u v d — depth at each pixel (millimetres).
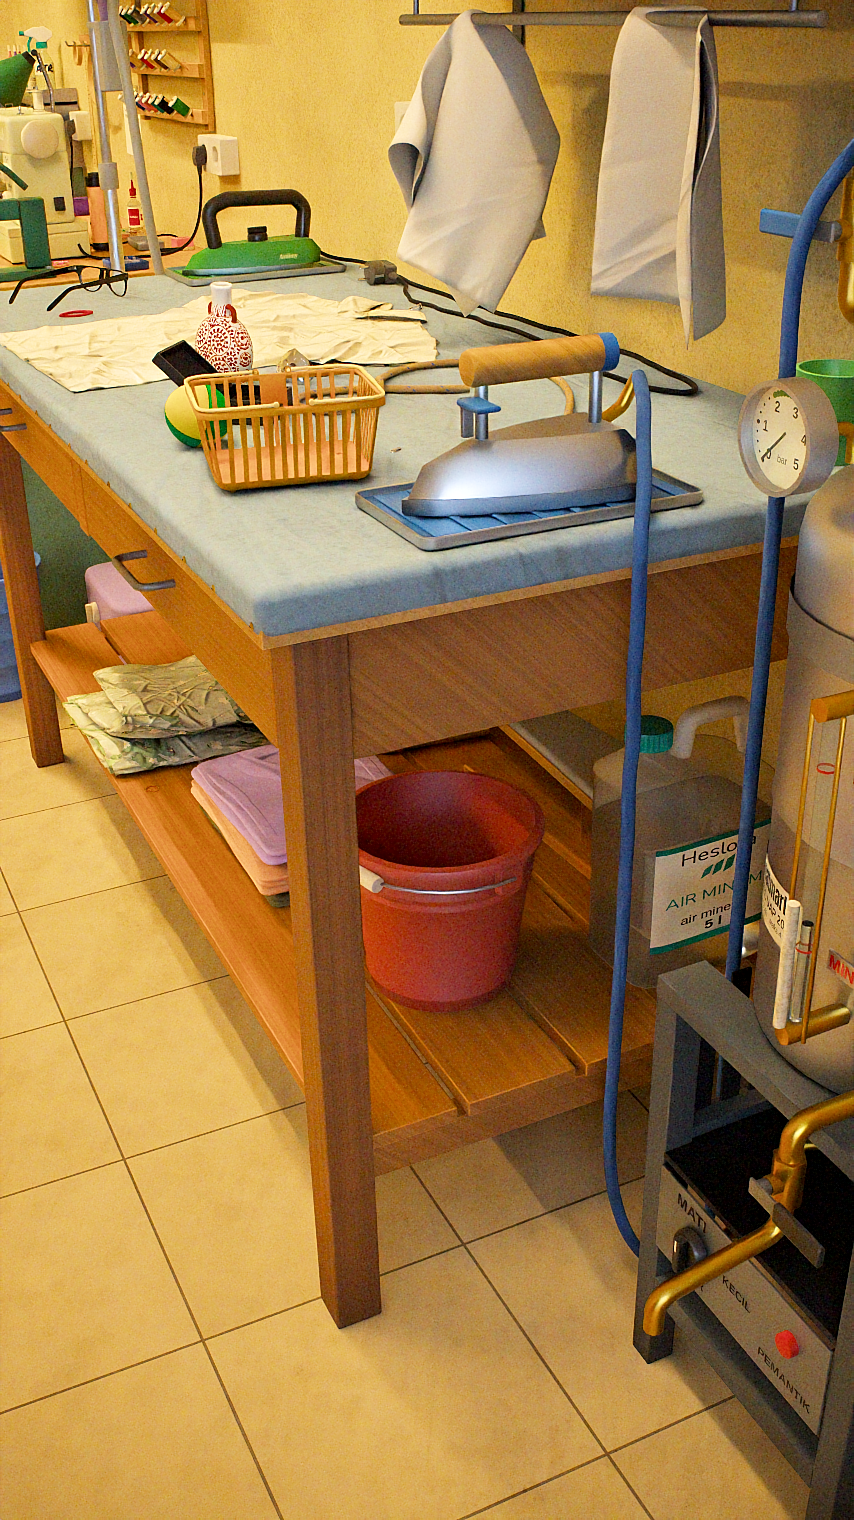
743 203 1564
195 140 3165
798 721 1048
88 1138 1768
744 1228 1237
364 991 1328
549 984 1626
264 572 1132
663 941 1581
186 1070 1880
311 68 2519
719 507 1257
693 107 1313
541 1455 1365
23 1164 1729
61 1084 1859
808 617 1006
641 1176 1692
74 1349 1485
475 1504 1320
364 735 1231
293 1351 1479
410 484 1296
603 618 1289
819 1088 1128
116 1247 1610
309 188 2644
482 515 1226
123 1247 1610
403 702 1235
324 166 2561
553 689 1298
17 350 1884
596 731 1893
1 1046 1929
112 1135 1772
